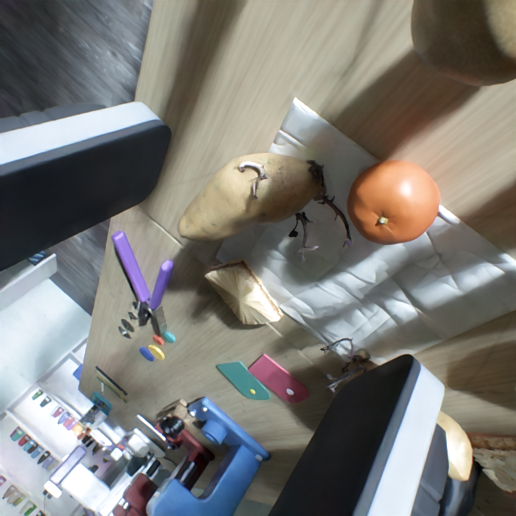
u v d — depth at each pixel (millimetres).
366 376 70
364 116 217
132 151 64
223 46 238
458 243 233
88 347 987
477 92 180
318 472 55
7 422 2893
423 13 82
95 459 3022
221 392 640
